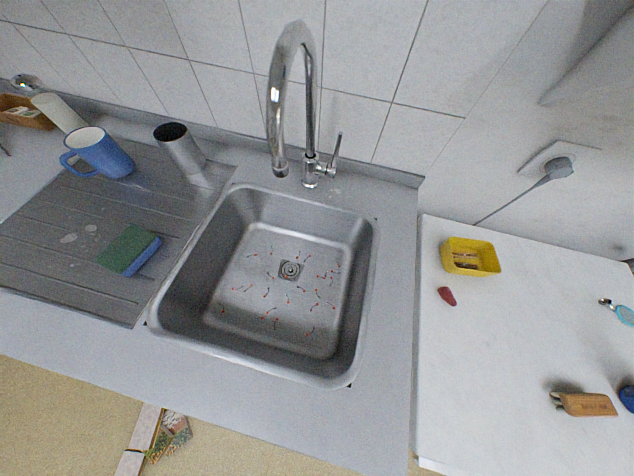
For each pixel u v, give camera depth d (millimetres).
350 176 569
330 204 516
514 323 467
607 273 544
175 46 411
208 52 405
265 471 922
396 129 443
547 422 385
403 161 507
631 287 529
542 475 350
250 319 527
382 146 486
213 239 501
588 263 555
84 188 492
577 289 517
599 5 254
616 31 256
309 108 366
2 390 995
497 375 416
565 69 308
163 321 381
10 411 962
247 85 442
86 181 501
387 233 489
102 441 934
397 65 348
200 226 464
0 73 594
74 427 950
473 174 499
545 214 547
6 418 950
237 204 560
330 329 528
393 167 530
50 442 922
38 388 1007
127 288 391
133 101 559
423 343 436
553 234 602
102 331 357
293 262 614
